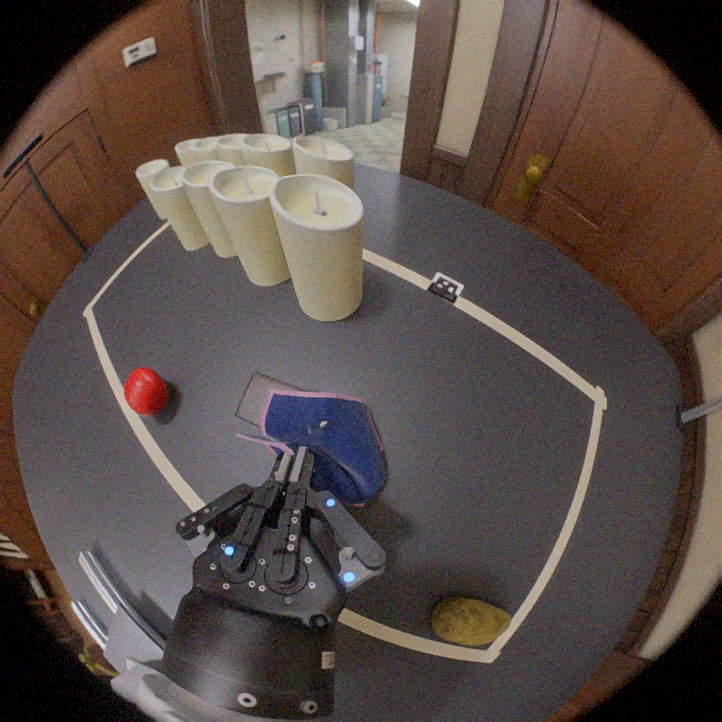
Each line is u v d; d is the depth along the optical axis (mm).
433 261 369
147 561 159
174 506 203
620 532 177
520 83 224
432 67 286
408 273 354
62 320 314
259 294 331
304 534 117
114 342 292
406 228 404
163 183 268
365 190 462
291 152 316
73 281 377
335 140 2642
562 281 377
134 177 525
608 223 364
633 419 258
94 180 363
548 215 478
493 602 166
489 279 359
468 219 433
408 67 2434
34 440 175
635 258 364
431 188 483
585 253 478
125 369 273
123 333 300
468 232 411
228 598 63
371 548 99
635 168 201
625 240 354
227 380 276
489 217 445
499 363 296
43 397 224
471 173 506
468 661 121
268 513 116
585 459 237
